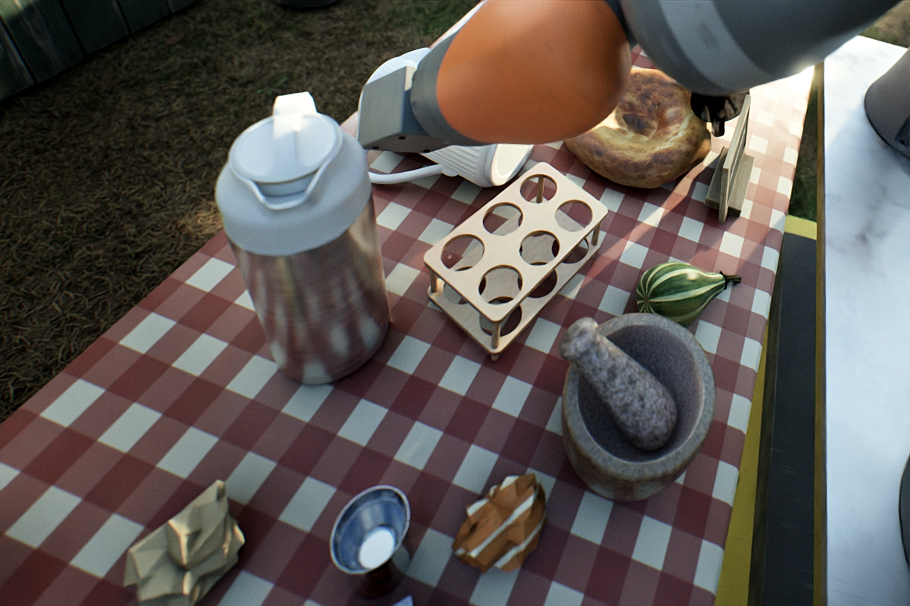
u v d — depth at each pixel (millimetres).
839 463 644
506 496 484
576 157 812
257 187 412
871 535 599
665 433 516
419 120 509
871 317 789
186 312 566
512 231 679
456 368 579
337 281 473
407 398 551
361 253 484
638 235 738
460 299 631
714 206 791
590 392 546
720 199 750
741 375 633
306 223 421
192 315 565
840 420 678
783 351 1248
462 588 461
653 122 873
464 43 450
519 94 421
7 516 439
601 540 502
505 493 486
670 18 344
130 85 1766
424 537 479
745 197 821
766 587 943
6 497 446
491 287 624
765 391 1253
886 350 757
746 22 326
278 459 497
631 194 784
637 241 731
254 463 492
